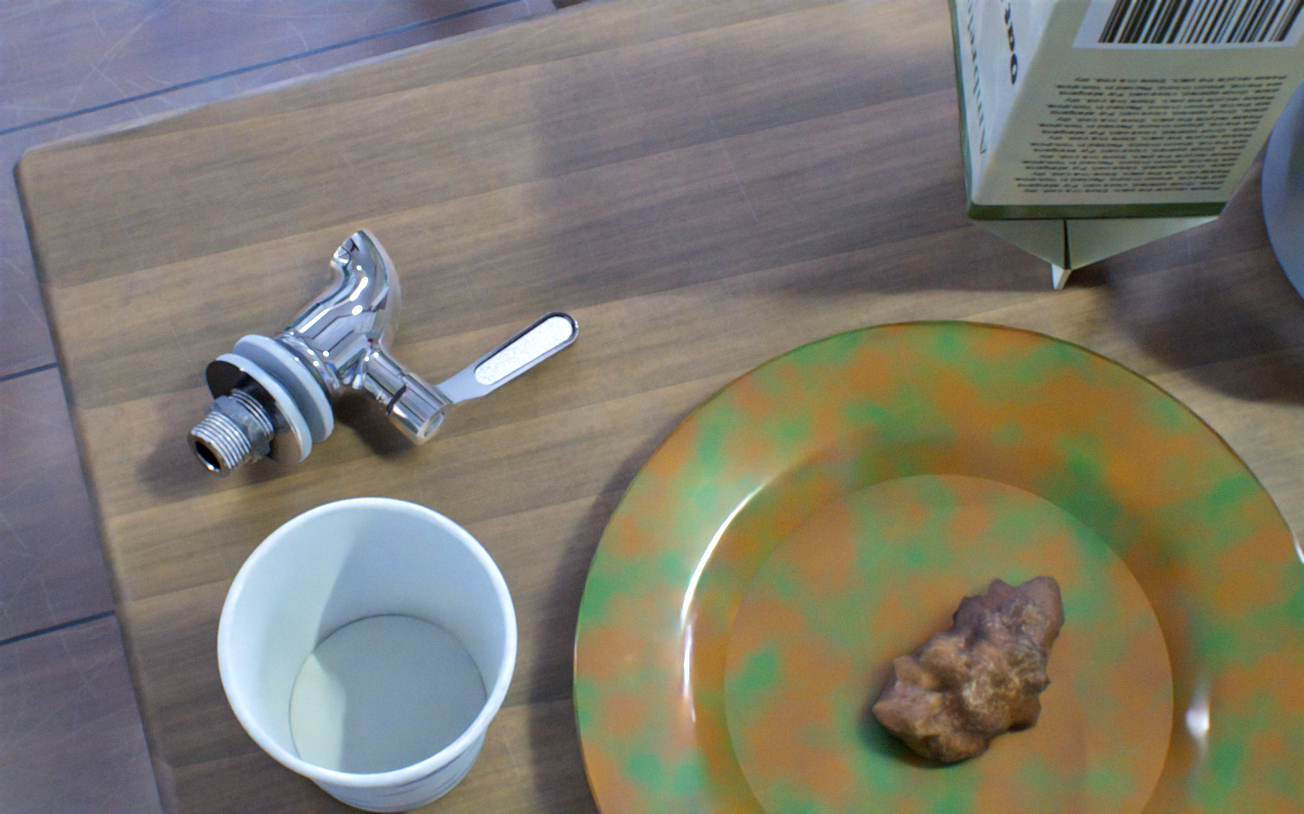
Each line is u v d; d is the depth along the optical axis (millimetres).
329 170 868
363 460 835
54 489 1614
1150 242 856
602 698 790
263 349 812
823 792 794
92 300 854
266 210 863
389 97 876
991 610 798
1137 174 777
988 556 817
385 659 807
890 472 824
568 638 815
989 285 852
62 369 851
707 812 781
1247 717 788
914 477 825
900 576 815
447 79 878
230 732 807
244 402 811
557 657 813
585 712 788
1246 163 775
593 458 834
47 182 868
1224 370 841
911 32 882
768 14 884
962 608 802
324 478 833
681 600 802
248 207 864
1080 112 741
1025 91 731
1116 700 802
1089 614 811
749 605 812
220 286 855
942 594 813
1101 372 822
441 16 1716
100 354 848
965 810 791
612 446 835
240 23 1716
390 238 860
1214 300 849
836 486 822
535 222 861
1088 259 834
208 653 815
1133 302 849
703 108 873
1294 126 803
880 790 794
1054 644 808
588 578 801
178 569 824
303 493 832
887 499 823
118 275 856
